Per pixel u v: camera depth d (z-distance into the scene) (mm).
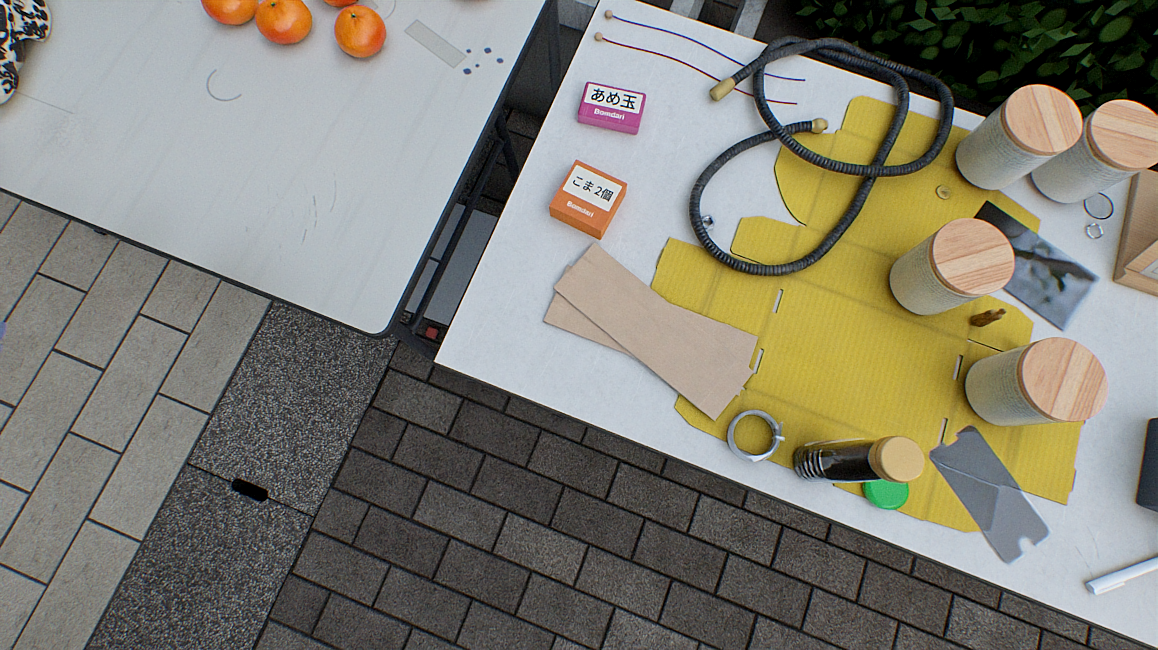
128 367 1431
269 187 743
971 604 1324
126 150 753
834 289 758
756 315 749
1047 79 987
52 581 1316
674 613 1313
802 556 1344
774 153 807
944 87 826
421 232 731
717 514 1364
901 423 718
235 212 735
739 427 715
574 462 1389
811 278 761
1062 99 702
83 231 1513
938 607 1322
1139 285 755
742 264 749
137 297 1473
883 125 815
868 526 692
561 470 1384
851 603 1322
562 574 1330
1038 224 783
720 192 792
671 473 1385
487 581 1325
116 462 1380
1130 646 1307
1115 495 704
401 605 1311
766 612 1316
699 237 756
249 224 731
